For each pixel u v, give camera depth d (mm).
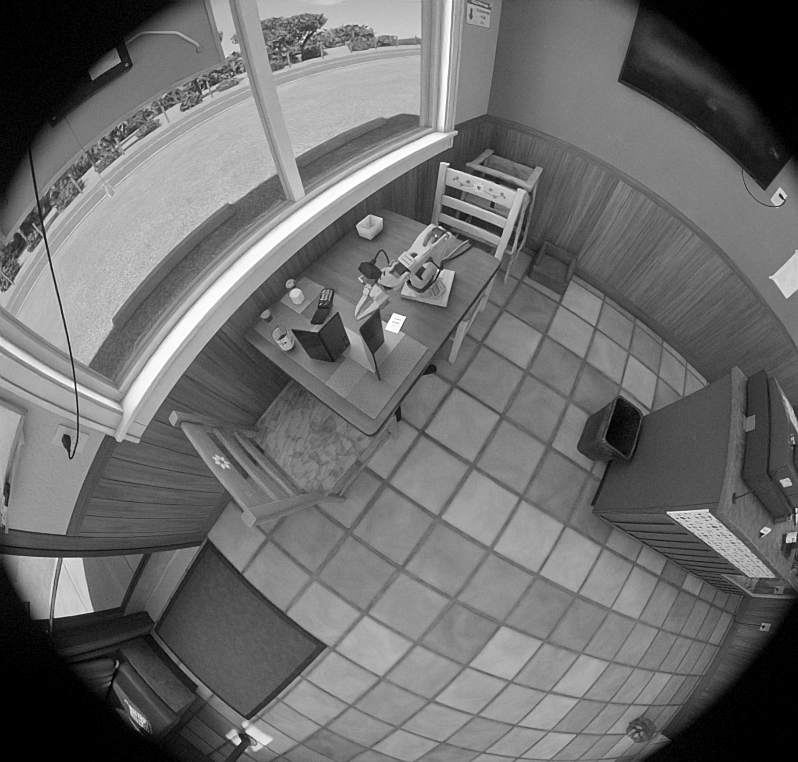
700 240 958
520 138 1273
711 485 536
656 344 1672
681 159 709
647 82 479
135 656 588
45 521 284
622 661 842
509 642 1017
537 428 1462
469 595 1143
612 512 1029
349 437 1001
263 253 739
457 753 656
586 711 701
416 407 1514
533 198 1496
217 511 1240
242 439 853
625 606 1017
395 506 1325
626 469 1116
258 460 827
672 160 756
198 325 657
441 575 1189
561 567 1168
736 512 410
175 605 1005
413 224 1005
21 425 216
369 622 1089
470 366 1601
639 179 1000
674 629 852
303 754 604
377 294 673
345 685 916
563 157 1215
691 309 1323
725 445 546
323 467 960
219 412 965
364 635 1057
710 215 799
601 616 1018
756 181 394
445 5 434
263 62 341
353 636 1053
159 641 859
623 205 1206
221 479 572
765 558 308
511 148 1370
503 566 1194
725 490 455
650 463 951
